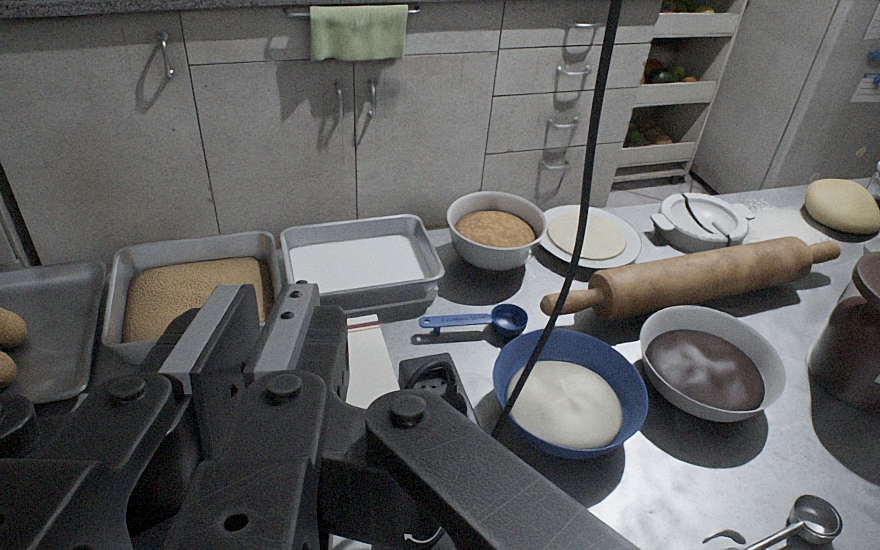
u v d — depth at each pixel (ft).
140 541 0.291
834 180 2.966
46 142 5.123
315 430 0.271
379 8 5.109
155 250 2.247
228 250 2.332
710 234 2.617
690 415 1.960
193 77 5.168
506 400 1.883
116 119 5.189
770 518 1.690
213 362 0.342
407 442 0.264
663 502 1.714
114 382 0.294
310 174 6.057
